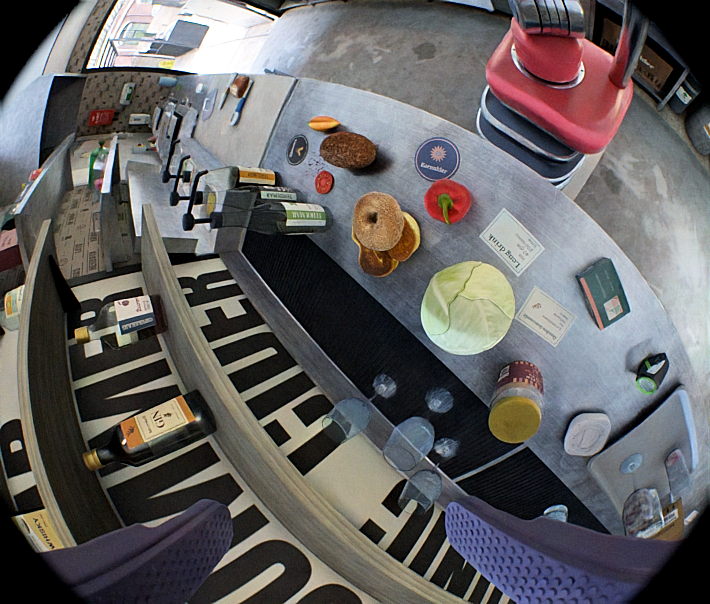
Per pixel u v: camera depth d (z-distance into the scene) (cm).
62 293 33.0
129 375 40.2
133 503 22.3
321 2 121.4
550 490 38.2
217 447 41.4
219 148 89.0
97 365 35.8
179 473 32.8
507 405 31.9
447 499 51.5
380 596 23.4
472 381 48.8
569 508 34.1
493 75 34.4
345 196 57.9
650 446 20.7
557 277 34.9
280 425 52.7
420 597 16.2
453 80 100.0
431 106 113.3
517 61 28.9
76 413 25.4
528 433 30.2
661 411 20.1
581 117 26.2
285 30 154.3
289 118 62.9
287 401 58.5
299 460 48.1
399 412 62.2
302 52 151.5
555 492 37.5
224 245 86.4
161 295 41.7
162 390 43.2
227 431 32.3
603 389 30.9
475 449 50.6
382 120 47.1
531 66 25.8
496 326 32.5
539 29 14.5
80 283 43.6
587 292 29.1
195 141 105.1
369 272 53.4
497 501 48.2
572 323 34.2
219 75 83.3
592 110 23.8
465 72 94.0
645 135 42.6
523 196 35.5
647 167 49.5
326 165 59.0
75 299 37.6
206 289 71.9
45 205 33.6
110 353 40.0
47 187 32.4
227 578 20.8
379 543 38.2
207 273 77.1
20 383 9.0
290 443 50.4
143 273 59.3
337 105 52.5
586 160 65.2
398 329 56.9
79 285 43.4
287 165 67.3
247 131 74.6
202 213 88.0
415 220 49.2
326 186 59.7
